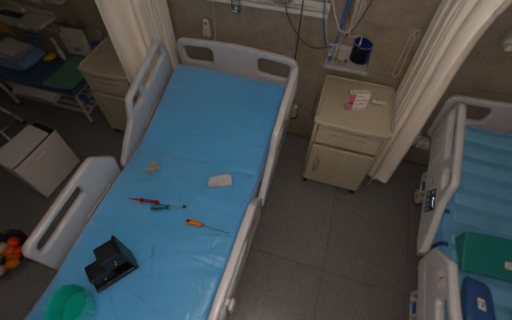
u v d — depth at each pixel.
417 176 2.498
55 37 2.694
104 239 1.543
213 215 1.620
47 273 2.032
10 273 2.035
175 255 1.494
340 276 2.028
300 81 2.252
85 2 2.248
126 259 1.334
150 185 1.736
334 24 1.811
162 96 2.050
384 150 2.062
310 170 2.268
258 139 1.855
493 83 1.769
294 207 2.333
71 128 2.836
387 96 1.961
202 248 1.517
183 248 1.518
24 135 2.180
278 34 1.989
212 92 2.009
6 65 2.672
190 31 2.192
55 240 1.445
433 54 1.464
